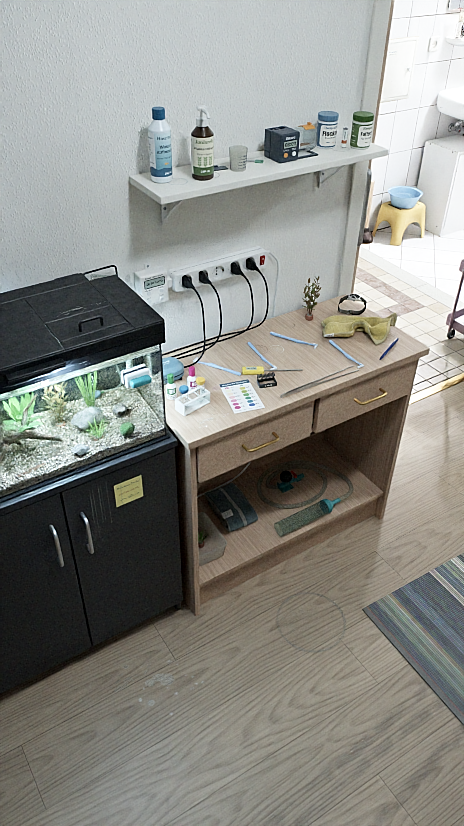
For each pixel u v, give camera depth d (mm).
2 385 1353
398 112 4119
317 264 2148
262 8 1590
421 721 1889
